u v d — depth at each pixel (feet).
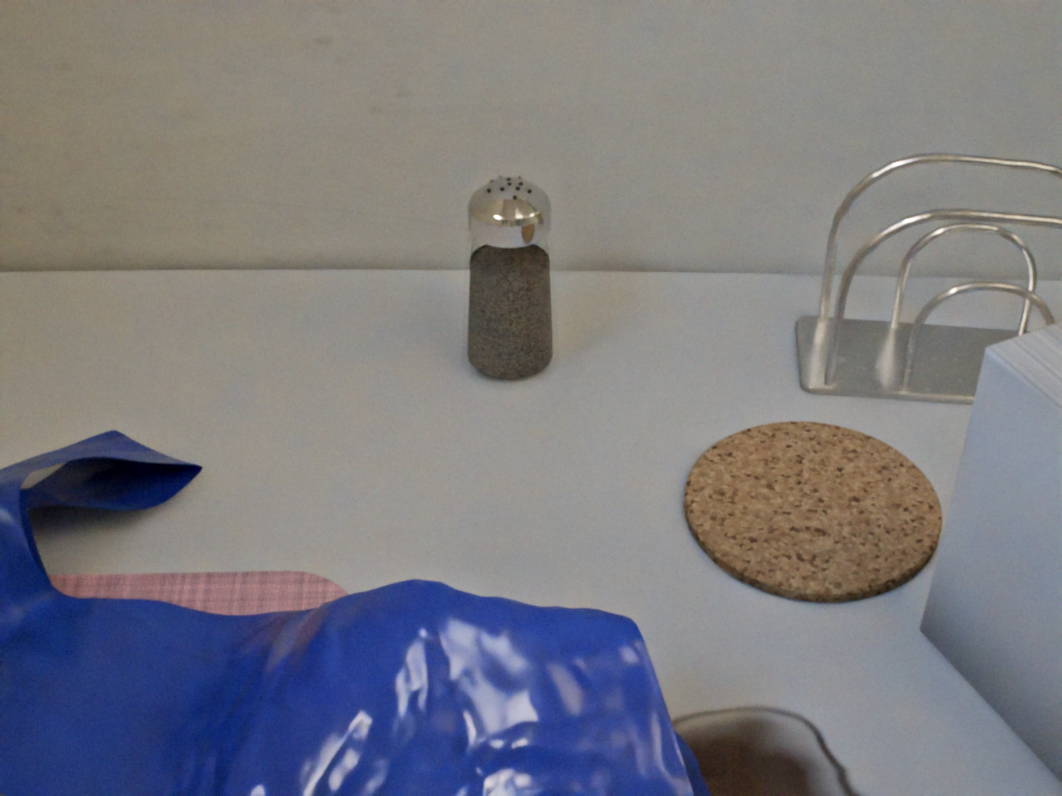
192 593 1.742
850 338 2.151
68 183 2.241
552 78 2.135
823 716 1.602
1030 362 1.435
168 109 2.165
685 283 2.287
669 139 2.194
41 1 2.052
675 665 1.665
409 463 1.944
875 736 1.577
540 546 1.820
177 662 1.632
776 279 2.298
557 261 2.326
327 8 2.068
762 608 1.736
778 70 2.121
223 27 2.084
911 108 2.153
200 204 2.266
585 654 1.357
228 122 2.179
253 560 1.795
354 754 1.342
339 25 2.084
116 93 2.147
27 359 2.125
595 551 1.813
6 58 2.107
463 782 1.328
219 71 2.128
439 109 2.167
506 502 1.884
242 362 2.119
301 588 1.752
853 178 2.228
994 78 2.117
